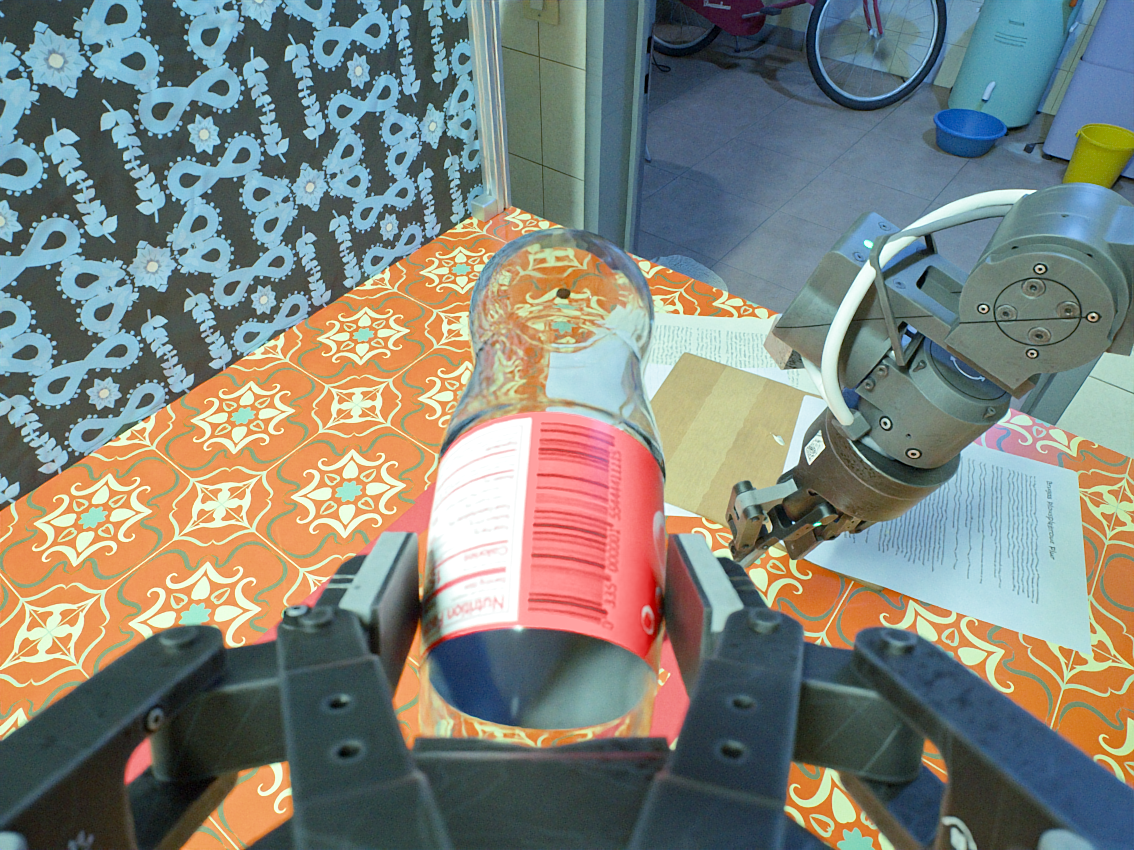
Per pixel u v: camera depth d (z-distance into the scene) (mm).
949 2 3451
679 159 3132
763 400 802
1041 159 3124
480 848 71
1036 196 313
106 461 757
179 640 103
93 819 82
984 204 340
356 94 833
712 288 957
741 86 3683
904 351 353
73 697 91
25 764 79
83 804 81
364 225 930
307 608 112
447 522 159
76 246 663
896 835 99
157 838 94
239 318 840
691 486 719
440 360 862
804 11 3897
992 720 90
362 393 824
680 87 3678
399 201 959
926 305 335
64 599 643
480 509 154
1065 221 285
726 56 3975
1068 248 277
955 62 3580
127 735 87
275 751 107
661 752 86
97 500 721
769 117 3424
